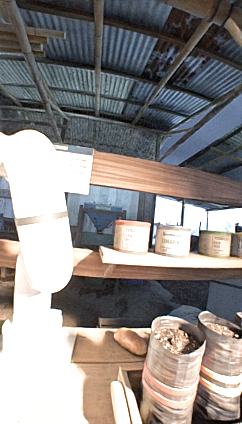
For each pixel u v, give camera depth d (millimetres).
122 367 249
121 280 2879
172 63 1532
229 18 846
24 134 205
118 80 2179
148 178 496
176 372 169
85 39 1449
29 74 2164
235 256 438
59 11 1099
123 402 184
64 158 459
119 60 1725
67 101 3104
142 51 1523
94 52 1645
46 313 312
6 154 203
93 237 3238
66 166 458
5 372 243
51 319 352
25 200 202
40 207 210
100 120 3448
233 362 182
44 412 197
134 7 1054
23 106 3350
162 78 1828
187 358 170
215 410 178
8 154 199
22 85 2421
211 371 191
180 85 2033
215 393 182
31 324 283
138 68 1840
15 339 262
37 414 193
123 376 229
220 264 366
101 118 3445
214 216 26816
